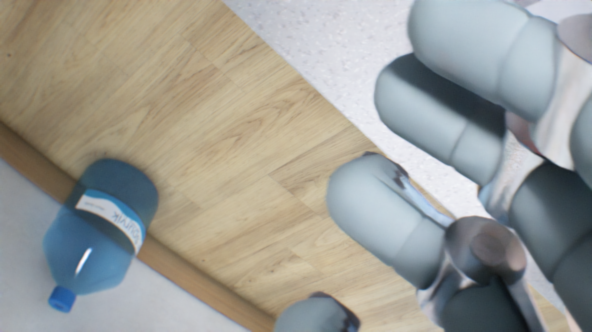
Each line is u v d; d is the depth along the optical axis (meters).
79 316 1.372
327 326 0.094
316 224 1.538
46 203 1.437
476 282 0.091
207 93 1.276
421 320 1.813
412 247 0.098
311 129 1.317
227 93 1.271
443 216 0.104
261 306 1.858
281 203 1.496
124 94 1.302
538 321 0.091
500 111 0.094
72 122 1.383
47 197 1.447
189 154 1.411
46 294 1.325
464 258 0.094
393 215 0.099
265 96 1.266
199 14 1.142
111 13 1.156
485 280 0.092
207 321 1.694
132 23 1.168
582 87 0.069
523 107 0.076
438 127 0.095
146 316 1.535
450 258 0.093
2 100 1.359
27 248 1.337
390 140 0.294
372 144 1.330
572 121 0.072
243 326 1.782
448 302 0.096
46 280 1.342
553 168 0.085
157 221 1.612
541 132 0.077
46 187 1.445
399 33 0.253
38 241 1.371
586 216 0.079
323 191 1.449
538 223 0.084
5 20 1.189
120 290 1.507
